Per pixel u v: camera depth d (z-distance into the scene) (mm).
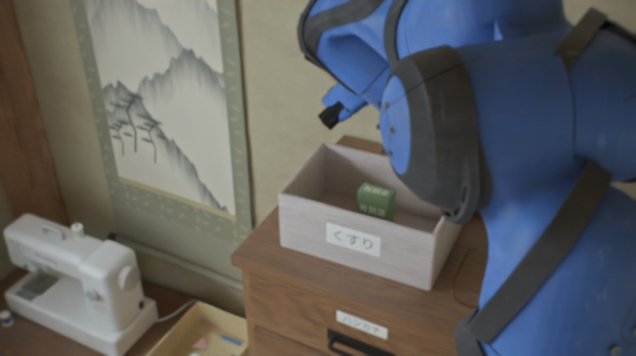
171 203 1951
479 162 480
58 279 2072
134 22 1671
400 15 670
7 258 2215
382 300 1170
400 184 1302
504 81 484
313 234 1227
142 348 1969
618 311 464
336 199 1367
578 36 510
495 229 504
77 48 1818
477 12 553
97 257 1842
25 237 1913
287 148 1660
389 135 512
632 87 493
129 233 2111
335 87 1078
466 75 483
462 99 478
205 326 2020
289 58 1524
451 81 482
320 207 1187
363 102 1063
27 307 2011
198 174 1840
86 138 1992
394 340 1182
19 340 1998
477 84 484
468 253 1253
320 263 1241
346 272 1222
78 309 1981
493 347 514
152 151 1878
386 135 517
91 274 1813
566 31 542
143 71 1742
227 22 1539
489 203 499
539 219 469
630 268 454
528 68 488
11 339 2002
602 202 467
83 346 1978
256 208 1816
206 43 1601
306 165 1275
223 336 1978
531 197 483
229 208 1848
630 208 469
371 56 868
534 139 482
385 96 522
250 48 1559
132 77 1771
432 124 480
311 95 1548
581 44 504
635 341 485
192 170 1843
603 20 542
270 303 1285
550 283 464
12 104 2050
